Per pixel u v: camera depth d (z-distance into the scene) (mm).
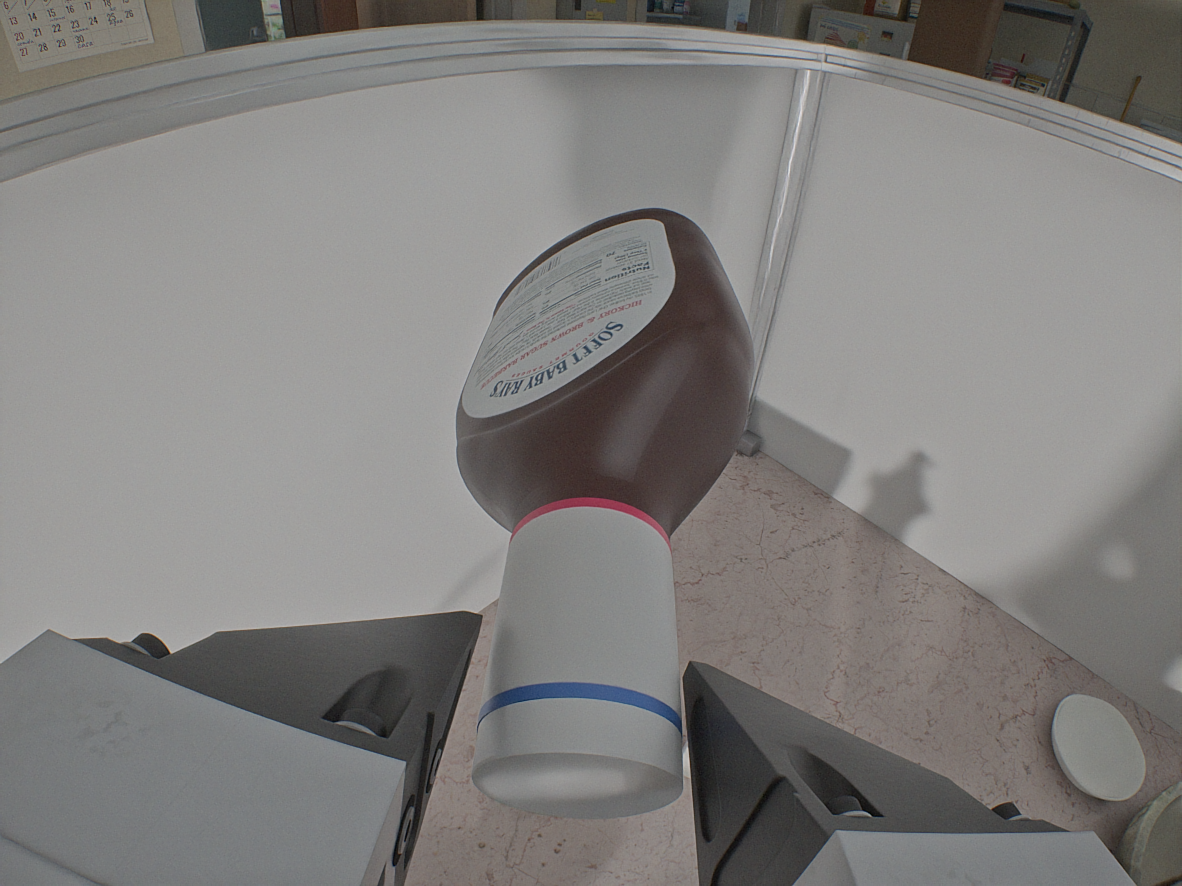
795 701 581
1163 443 438
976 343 558
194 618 368
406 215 337
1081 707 531
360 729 53
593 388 147
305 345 335
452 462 493
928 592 689
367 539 464
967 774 505
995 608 667
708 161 518
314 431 373
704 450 152
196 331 278
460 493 522
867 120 531
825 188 609
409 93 292
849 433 747
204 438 313
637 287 174
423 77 265
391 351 386
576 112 382
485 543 594
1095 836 51
